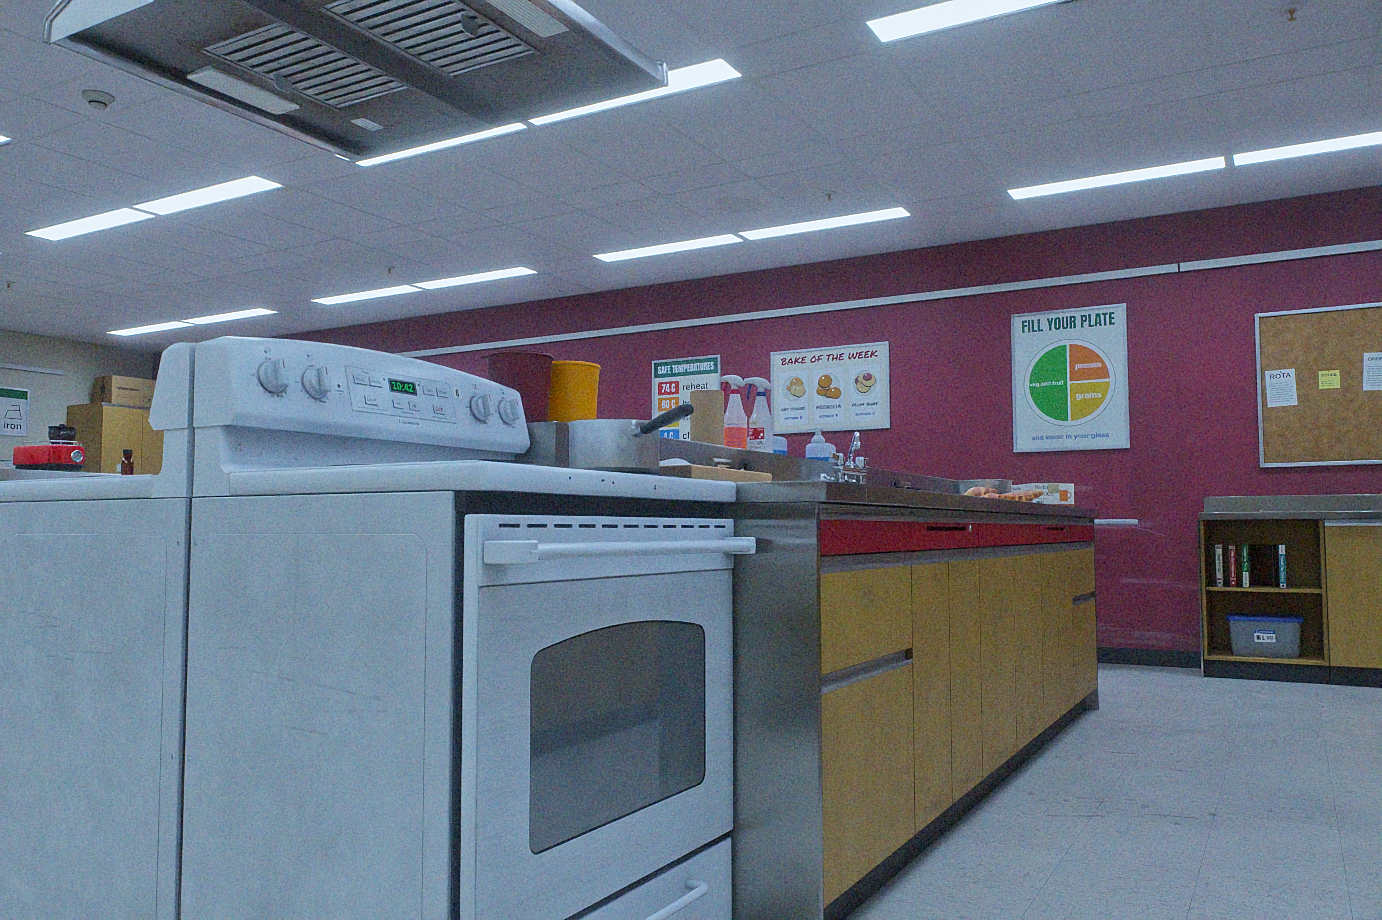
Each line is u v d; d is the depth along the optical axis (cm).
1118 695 522.1
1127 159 549.3
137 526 181.0
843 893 221.6
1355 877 248.5
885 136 516.7
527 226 668.4
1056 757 380.1
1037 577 374.3
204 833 168.0
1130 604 643.5
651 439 196.5
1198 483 628.5
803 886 198.7
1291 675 567.0
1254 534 610.4
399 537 150.5
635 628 182.0
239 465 174.3
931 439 710.1
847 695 212.8
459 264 763.4
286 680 160.5
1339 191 600.6
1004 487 441.9
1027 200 617.4
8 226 666.5
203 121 496.3
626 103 477.7
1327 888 240.9
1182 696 518.7
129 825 177.6
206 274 792.0
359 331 984.9
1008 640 333.6
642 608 179.1
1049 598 391.5
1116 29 406.6
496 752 145.4
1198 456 629.3
